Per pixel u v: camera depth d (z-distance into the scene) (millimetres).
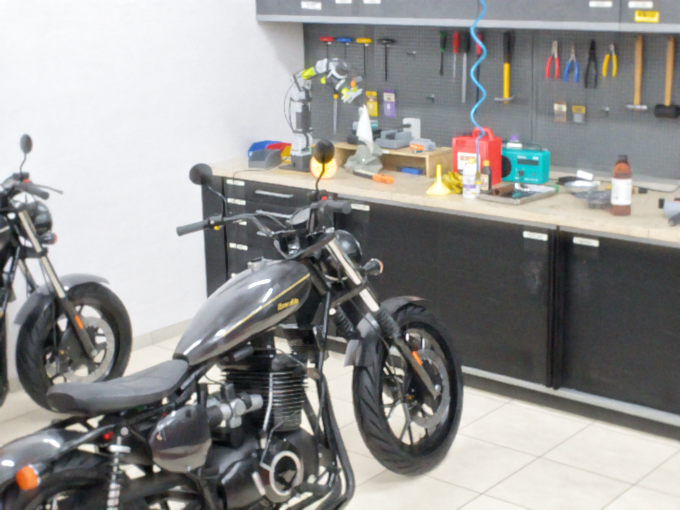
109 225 5792
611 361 4892
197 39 6056
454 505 4282
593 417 5022
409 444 4465
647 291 4718
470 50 5954
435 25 6059
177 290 6205
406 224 5445
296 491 3751
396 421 5052
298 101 5836
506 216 5019
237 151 6396
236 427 3735
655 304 4707
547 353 5019
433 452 4537
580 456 4664
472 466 4598
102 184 5722
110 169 5746
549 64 5650
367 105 6440
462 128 6084
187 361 3649
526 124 5832
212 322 3713
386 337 4359
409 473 4435
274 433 3852
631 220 4740
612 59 5461
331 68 5613
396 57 6263
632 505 4248
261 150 6190
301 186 5755
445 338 4662
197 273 6298
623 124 5494
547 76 5660
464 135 5510
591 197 4938
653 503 4260
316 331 4032
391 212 5488
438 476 4519
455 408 4678
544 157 5440
